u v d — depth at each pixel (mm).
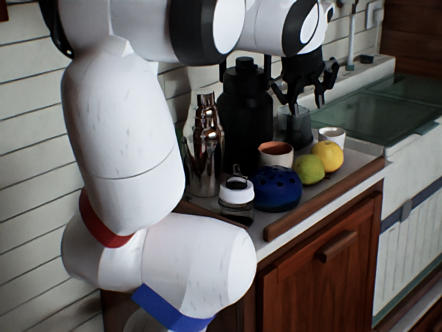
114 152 630
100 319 1604
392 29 2286
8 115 1257
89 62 612
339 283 1486
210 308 786
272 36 972
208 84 1679
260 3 977
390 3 2264
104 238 732
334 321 1518
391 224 1752
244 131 1411
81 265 798
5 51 1218
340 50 2137
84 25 632
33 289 1418
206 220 794
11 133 1272
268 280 1228
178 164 701
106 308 1577
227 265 754
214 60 623
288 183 1287
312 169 1373
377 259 1755
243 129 1409
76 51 644
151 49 624
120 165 641
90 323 1581
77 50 642
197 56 610
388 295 1879
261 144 1427
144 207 687
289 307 1332
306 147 1610
